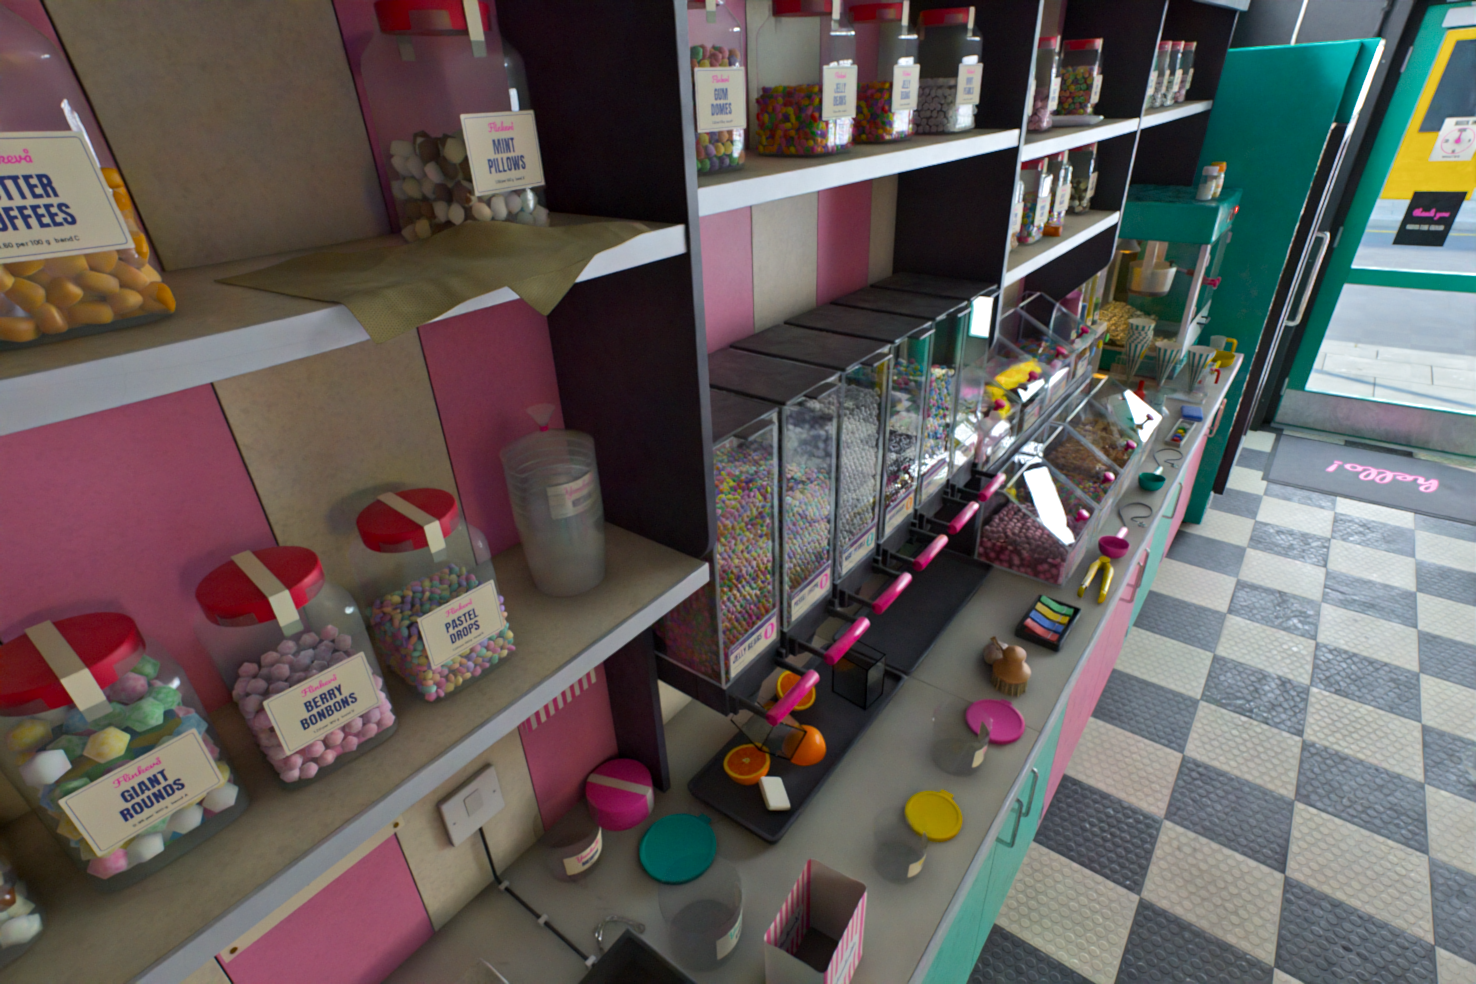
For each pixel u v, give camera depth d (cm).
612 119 73.7
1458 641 287.7
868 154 101.4
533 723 105.0
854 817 121.5
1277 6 382.1
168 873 58.5
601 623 83.8
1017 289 235.1
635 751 126.6
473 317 84.6
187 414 65.0
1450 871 207.9
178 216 60.8
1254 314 310.1
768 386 103.5
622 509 99.8
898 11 108.7
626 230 67.5
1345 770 236.9
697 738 137.2
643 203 75.7
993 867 157.9
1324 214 395.2
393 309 51.4
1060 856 213.2
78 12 53.7
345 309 49.9
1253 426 454.6
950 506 181.6
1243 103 285.1
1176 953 189.5
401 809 65.4
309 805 63.5
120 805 55.0
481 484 91.9
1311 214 286.7
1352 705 260.4
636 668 114.9
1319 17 375.2
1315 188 283.1
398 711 72.8
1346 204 401.3
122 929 54.9
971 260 152.0
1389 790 230.3
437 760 67.2
